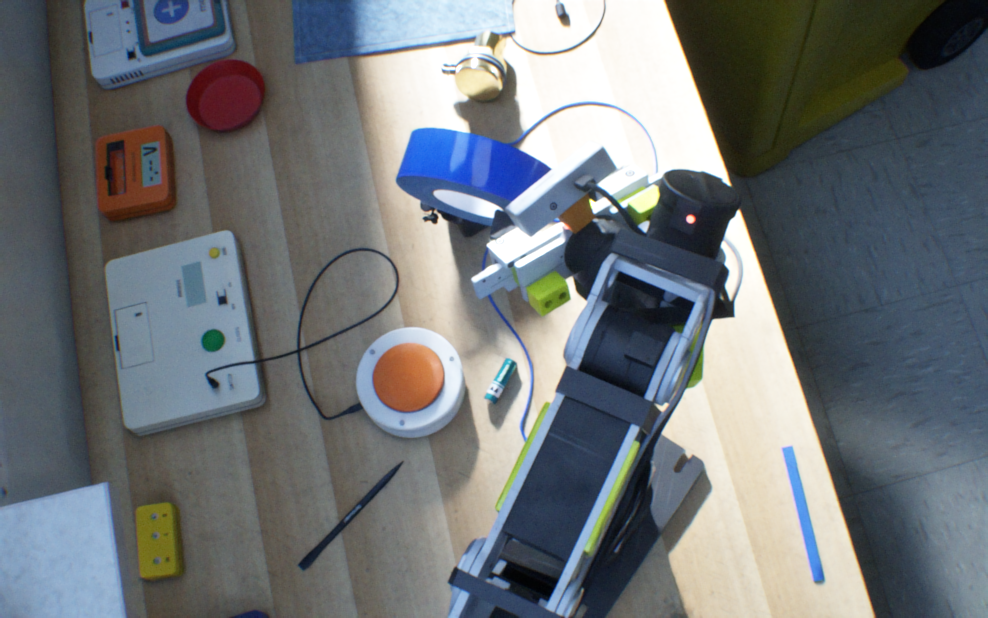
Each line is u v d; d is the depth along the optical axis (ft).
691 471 3.874
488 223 3.718
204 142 4.510
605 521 2.645
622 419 2.685
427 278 4.231
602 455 2.676
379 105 4.502
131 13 4.647
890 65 6.919
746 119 6.404
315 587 3.872
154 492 4.031
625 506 2.818
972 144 6.977
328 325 4.198
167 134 4.454
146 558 3.867
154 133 4.433
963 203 6.845
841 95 6.798
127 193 4.350
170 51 4.562
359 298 4.225
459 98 4.484
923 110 7.084
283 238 4.335
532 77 4.491
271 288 4.268
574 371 2.722
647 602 3.768
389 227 4.315
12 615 2.060
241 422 4.096
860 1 5.968
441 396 3.948
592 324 2.731
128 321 4.158
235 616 3.750
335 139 4.465
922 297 6.660
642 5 4.570
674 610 3.752
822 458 3.886
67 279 4.343
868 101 6.963
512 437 4.000
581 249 3.140
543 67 4.503
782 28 5.528
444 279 4.225
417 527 3.917
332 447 4.038
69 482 3.857
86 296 4.319
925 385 6.476
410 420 3.927
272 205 4.387
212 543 3.952
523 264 3.146
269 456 4.045
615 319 2.743
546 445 2.697
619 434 2.686
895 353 6.556
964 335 6.558
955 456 6.319
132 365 4.097
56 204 4.415
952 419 6.394
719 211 2.794
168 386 4.057
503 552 2.985
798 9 5.390
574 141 4.379
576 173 3.038
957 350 6.531
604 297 2.841
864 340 6.599
